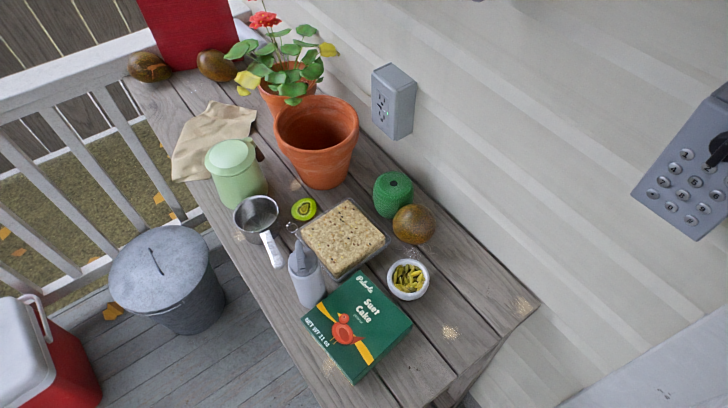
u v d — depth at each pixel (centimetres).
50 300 144.5
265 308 70.1
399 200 75.3
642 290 52.0
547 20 44.9
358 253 72.4
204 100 102.1
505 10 48.4
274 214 81.0
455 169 73.0
